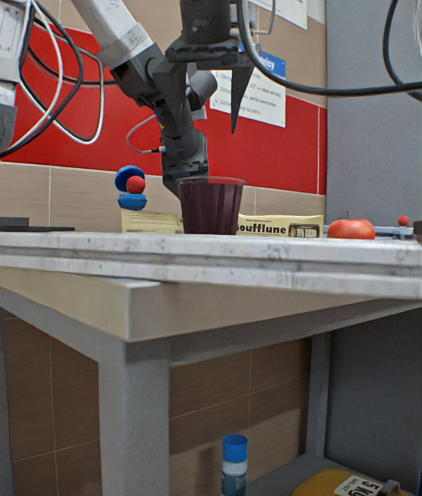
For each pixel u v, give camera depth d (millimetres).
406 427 1277
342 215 1447
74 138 583
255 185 1271
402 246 245
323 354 1396
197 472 1183
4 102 508
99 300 326
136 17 983
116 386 346
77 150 914
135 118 1001
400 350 1297
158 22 1023
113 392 350
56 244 346
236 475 1072
